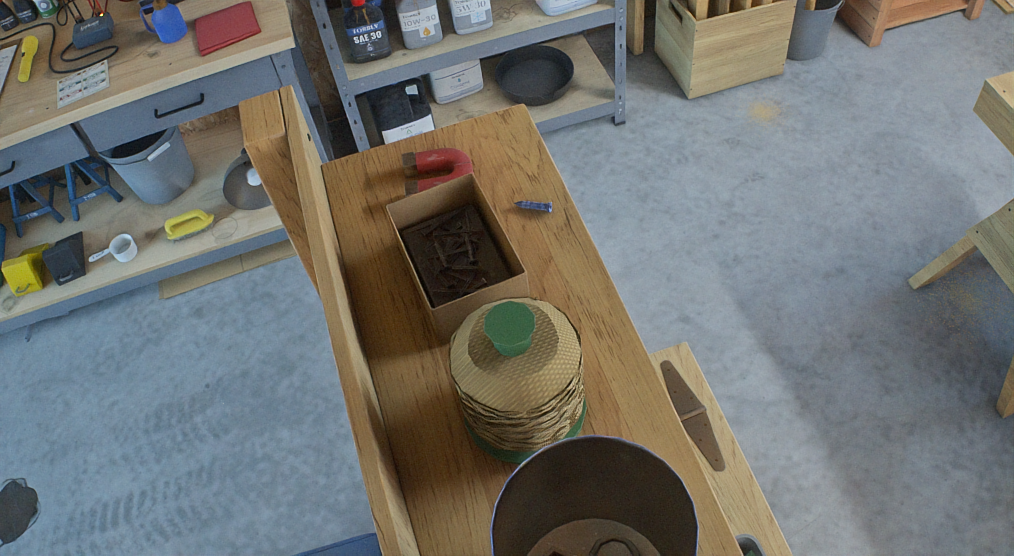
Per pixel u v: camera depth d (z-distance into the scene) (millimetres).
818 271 2419
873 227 2494
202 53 1930
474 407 501
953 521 1919
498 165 716
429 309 575
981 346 2203
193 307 2576
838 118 2785
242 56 1934
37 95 1938
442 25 2468
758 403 2189
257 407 2338
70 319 2599
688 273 2465
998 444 2022
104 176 2704
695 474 535
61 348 2531
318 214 598
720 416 1232
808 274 2417
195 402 2366
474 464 556
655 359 1302
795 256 2460
